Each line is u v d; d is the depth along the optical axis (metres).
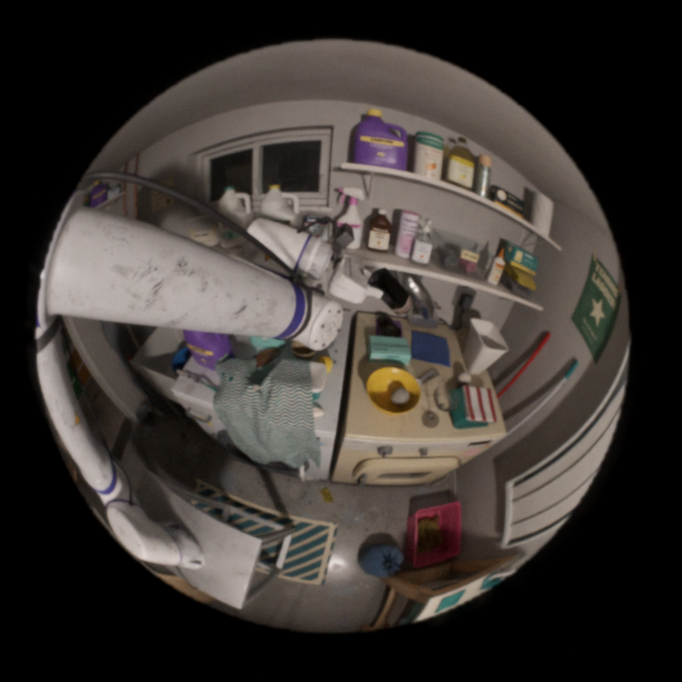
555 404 0.509
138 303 0.121
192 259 0.159
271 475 1.304
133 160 0.482
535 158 0.208
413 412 0.713
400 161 0.531
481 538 0.537
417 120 0.480
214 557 0.253
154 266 0.122
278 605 0.348
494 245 0.792
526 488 0.418
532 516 0.252
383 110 0.478
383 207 0.810
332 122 0.556
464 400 0.681
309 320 0.349
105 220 0.065
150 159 0.550
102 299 0.086
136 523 0.121
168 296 0.144
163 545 0.138
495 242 0.780
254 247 0.423
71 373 0.960
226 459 1.338
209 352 0.709
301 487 1.259
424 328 1.081
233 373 0.683
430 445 0.655
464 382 0.762
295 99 0.450
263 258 0.428
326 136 0.671
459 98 0.165
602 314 0.224
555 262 0.544
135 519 0.133
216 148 0.682
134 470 0.954
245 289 0.223
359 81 0.254
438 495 1.173
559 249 0.464
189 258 0.155
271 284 0.266
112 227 0.074
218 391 0.702
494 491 0.712
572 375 0.428
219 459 1.325
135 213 0.792
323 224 0.758
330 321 0.396
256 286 0.239
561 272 0.509
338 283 0.425
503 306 0.996
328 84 0.299
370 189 0.689
